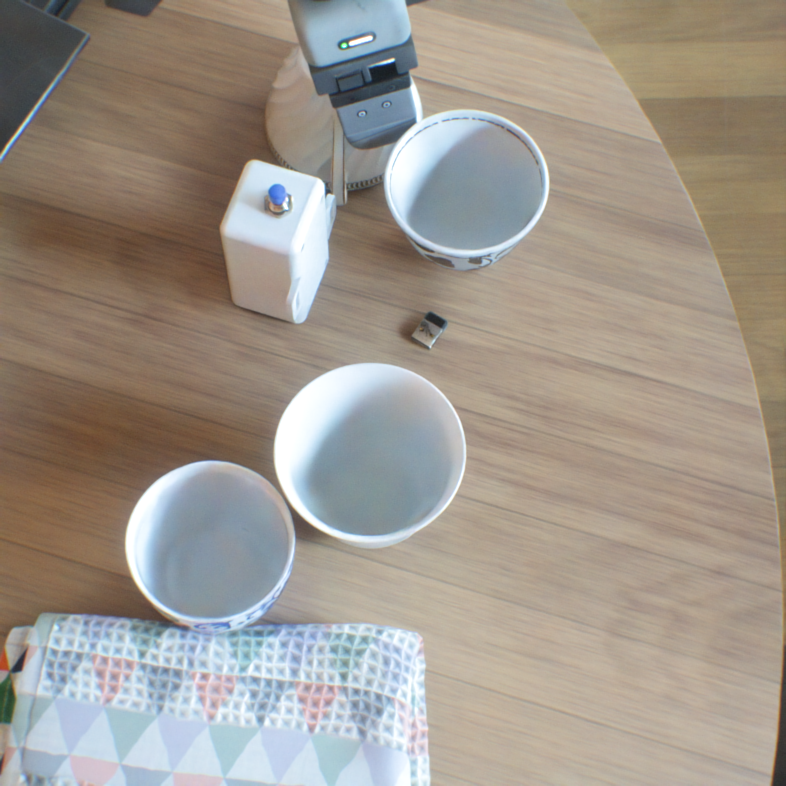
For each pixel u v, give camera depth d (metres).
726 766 0.925
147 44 1.082
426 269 1.028
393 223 1.038
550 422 0.994
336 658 0.919
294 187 0.947
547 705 0.936
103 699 0.916
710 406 0.997
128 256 1.030
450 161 1.022
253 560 0.959
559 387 1.001
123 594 0.957
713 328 1.015
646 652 0.947
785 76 1.959
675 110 1.943
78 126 1.061
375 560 0.965
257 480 0.921
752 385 1.002
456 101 1.068
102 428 0.992
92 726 0.911
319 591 0.958
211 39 1.083
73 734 0.910
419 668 0.929
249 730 0.911
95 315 1.017
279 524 0.938
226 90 1.070
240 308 1.018
